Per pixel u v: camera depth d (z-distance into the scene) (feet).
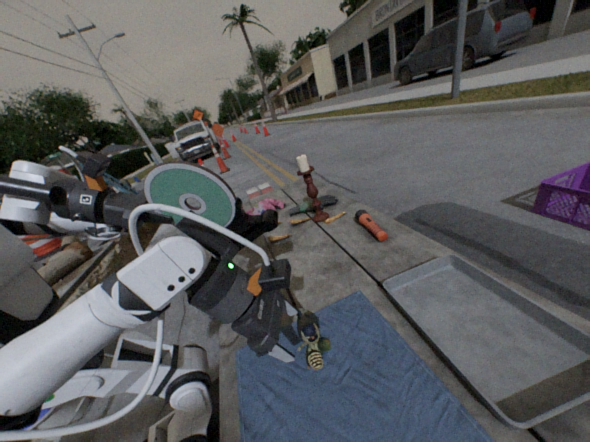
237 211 1.611
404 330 1.490
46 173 1.422
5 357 0.687
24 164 1.355
